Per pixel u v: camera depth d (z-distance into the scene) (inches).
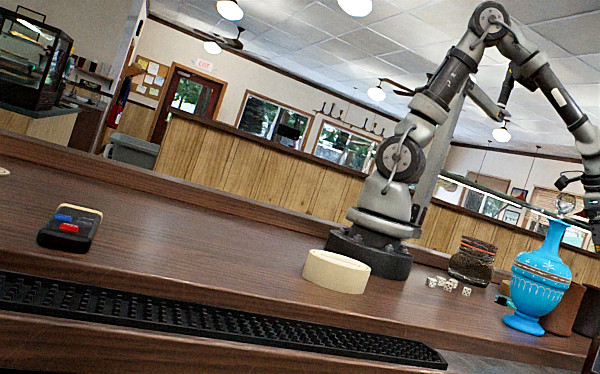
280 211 46.79
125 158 97.20
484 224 126.34
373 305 28.98
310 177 103.39
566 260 142.01
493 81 267.29
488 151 516.33
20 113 142.31
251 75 466.46
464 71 39.79
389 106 476.24
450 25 205.98
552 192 423.60
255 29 340.65
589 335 42.91
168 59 432.95
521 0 161.55
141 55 423.21
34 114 143.83
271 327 22.03
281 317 23.64
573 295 39.28
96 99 332.14
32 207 25.16
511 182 471.97
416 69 298.48
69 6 318.29
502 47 40.20
